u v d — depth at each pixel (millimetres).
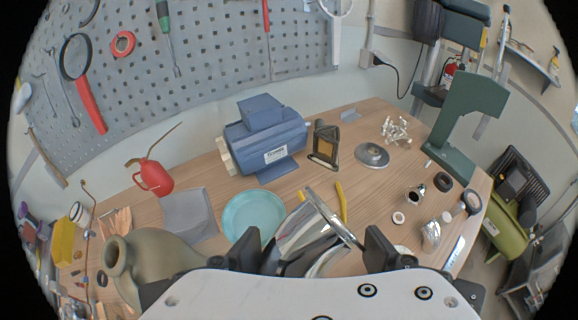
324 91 631
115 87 242
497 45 455
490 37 478
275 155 399
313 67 521
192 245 302
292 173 457
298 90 572
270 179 430
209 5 276
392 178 423
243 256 81
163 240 160
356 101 762
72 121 162
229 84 424
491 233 621
